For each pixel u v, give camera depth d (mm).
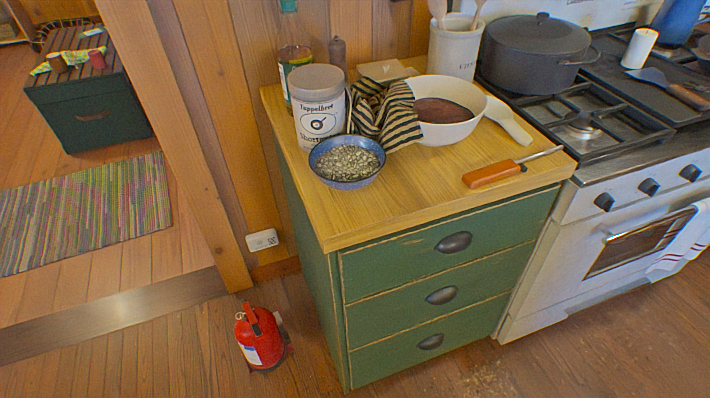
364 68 1051
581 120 1023
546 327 1578
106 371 1494
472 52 1014
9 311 1689
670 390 1397
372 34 1189
